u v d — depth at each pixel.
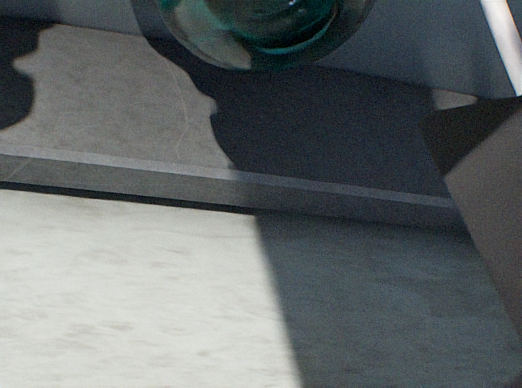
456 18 0.349
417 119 0.353
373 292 0.314
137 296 0.280
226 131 0.312
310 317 0.298
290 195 0.312
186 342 0.276
